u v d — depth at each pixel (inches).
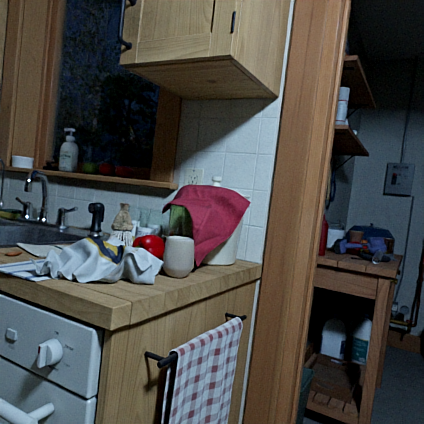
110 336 23.36
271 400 42.66
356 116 123.70
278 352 42.31
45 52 69.88
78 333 23.84
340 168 111.25
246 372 44.91
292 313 42.25
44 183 54.59
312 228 41.51
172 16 35.25
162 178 50.36
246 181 44.90
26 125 68.97
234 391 42.41
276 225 42.57
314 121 41.25
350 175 127.93
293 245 41.59
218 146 46.79
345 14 41.33
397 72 126.16
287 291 41.87
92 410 23.87
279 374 42.32
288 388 42.39
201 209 34.13
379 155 128.66
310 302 43.37
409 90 124.37
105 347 23.56
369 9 97.37
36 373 26.18
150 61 36.14
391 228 126.66
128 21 37.51
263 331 43.21
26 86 68.01
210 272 35.74
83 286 26.04
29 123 69.43
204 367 29.84
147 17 36.69
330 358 87.73
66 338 24.37
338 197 114.22
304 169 41.07
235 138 45.66
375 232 115.42
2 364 27.81
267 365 42.93
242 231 45.09
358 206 131.82
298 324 41.91
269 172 43.50
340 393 73.43
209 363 31.07
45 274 27.61
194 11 34.07
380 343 67.00
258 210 44.12
